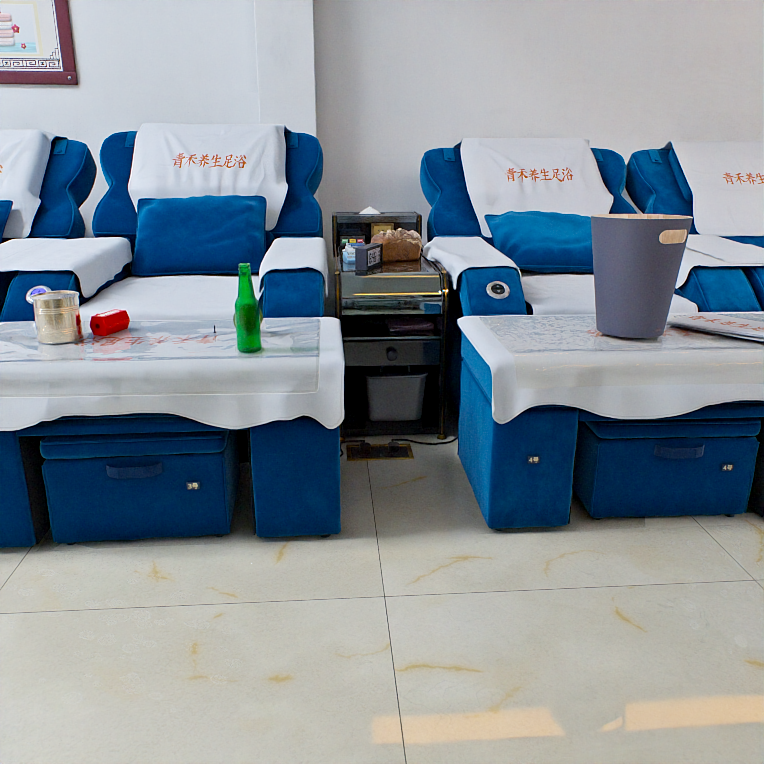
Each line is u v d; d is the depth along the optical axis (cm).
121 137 282.0
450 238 258.8
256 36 292.7
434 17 312.2
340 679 123.8
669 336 175.6
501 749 109.5
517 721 114.8
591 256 251.1
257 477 160.3
